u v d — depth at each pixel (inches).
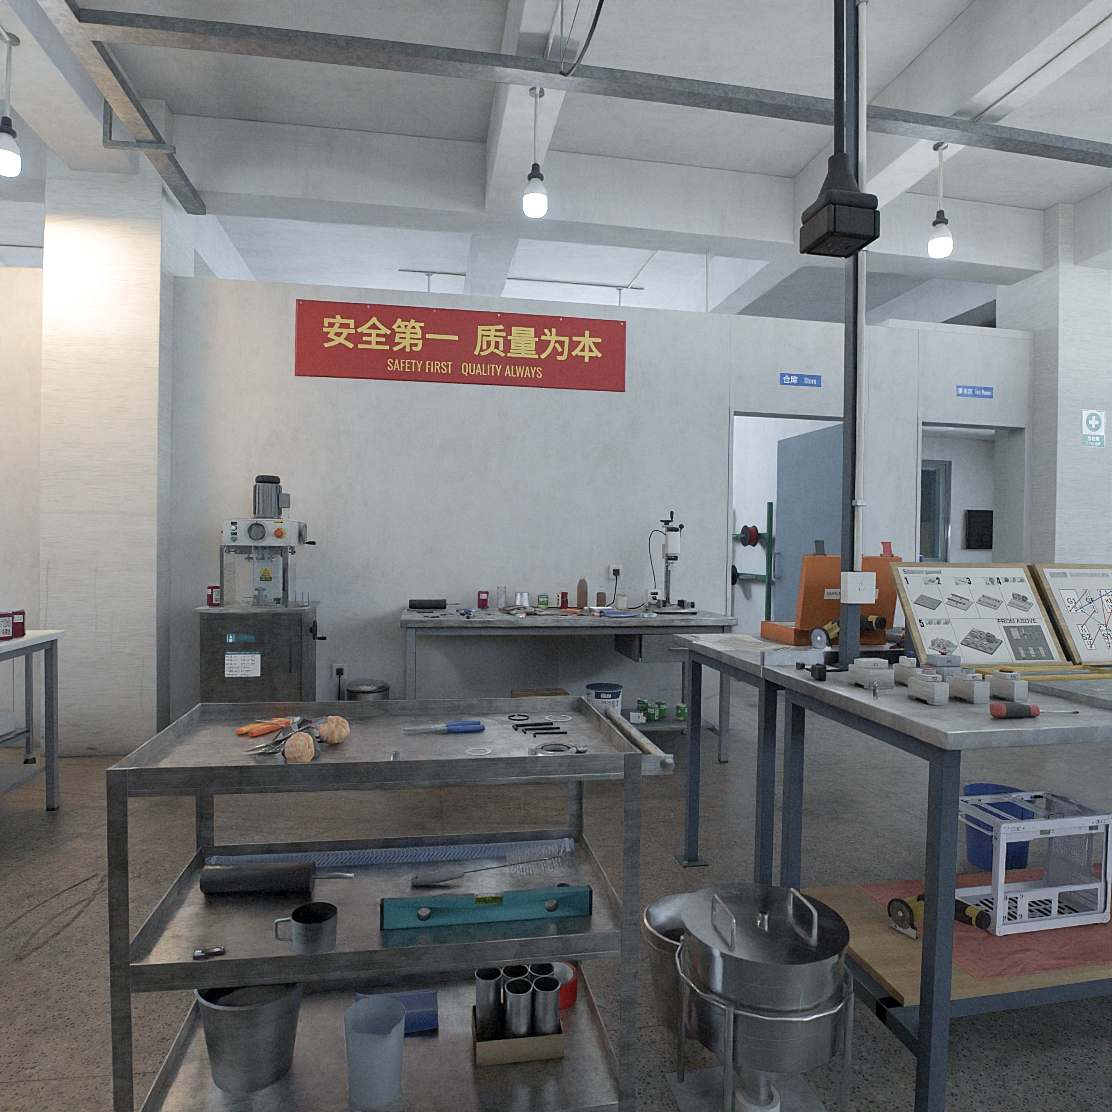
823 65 140.91
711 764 156.55
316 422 168.93
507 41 126.26
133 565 154.96
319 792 135.14
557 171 174.45
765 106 120.46
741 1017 52.67
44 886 95.27
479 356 175.02
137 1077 61.24
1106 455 197.21
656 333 182.72
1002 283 209.05
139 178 153.60
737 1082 61.93
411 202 168.63
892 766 155.96
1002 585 82.64
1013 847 102.76
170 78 146.93
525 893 54.32
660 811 128.14
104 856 105.15
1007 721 54.99
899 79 142.57
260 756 51.50
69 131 136.53
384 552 172.17
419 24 131.46
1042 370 199.16
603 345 180.26
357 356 170.09
